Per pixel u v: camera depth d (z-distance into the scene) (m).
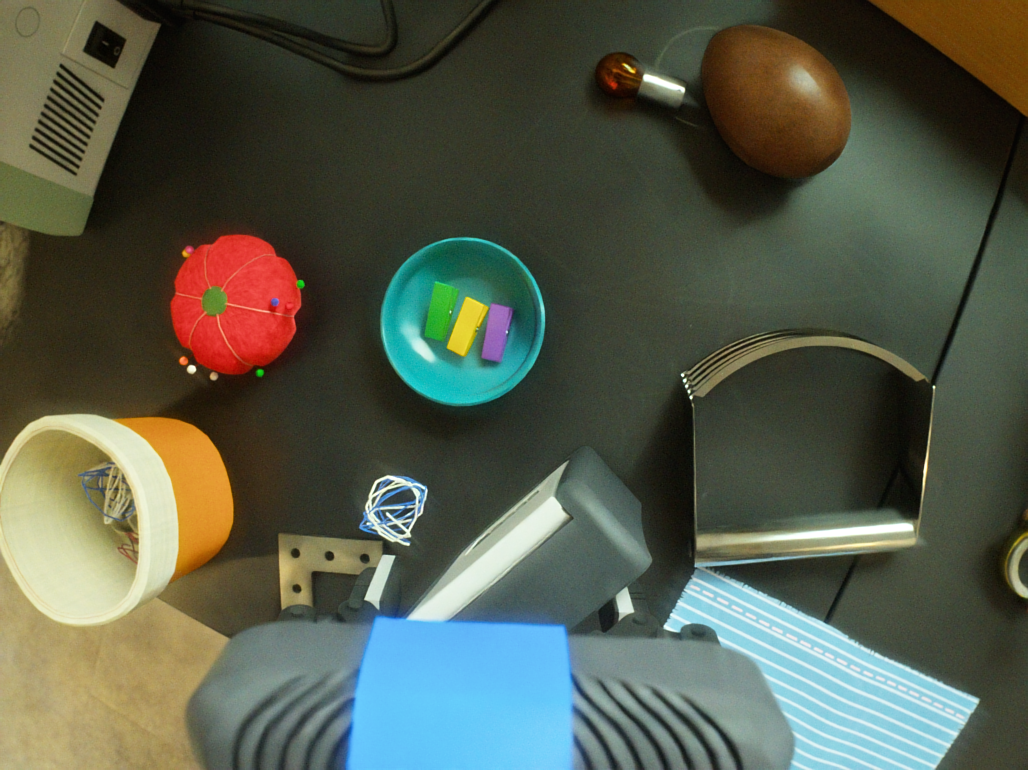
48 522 0.339
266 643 0.101
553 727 0.089
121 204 0.382
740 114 0.284
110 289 0.385
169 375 0.381
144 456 0.305
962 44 0.290
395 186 0.356
